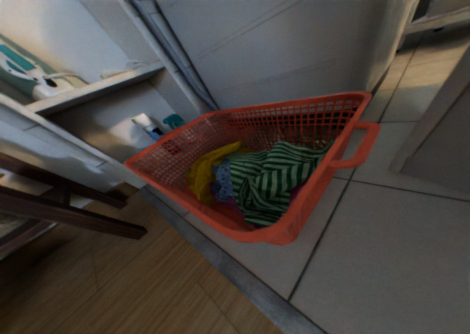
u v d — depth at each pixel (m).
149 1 0.497
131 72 0.396
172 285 0.295
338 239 0.260
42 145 0.438
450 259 0.199
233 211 0.383
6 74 0.339
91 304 0.322
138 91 0.545
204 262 0.309
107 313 0.296
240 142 0.463
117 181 0.602
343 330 0.184
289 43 0.352
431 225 0.232
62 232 0.523
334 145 0.166
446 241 0.213
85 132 0.482
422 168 0.270
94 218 0.330
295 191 0.358
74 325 0.299
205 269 0.297
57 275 0.424
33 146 0.427
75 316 0.313
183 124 0.706
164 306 0.271
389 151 0.368
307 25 0.311
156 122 0.620
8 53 0.271
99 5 0.377
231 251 0.308
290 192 0.335
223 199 0.361
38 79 0.307
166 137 0.460
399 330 0.171
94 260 0.421
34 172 0.402
